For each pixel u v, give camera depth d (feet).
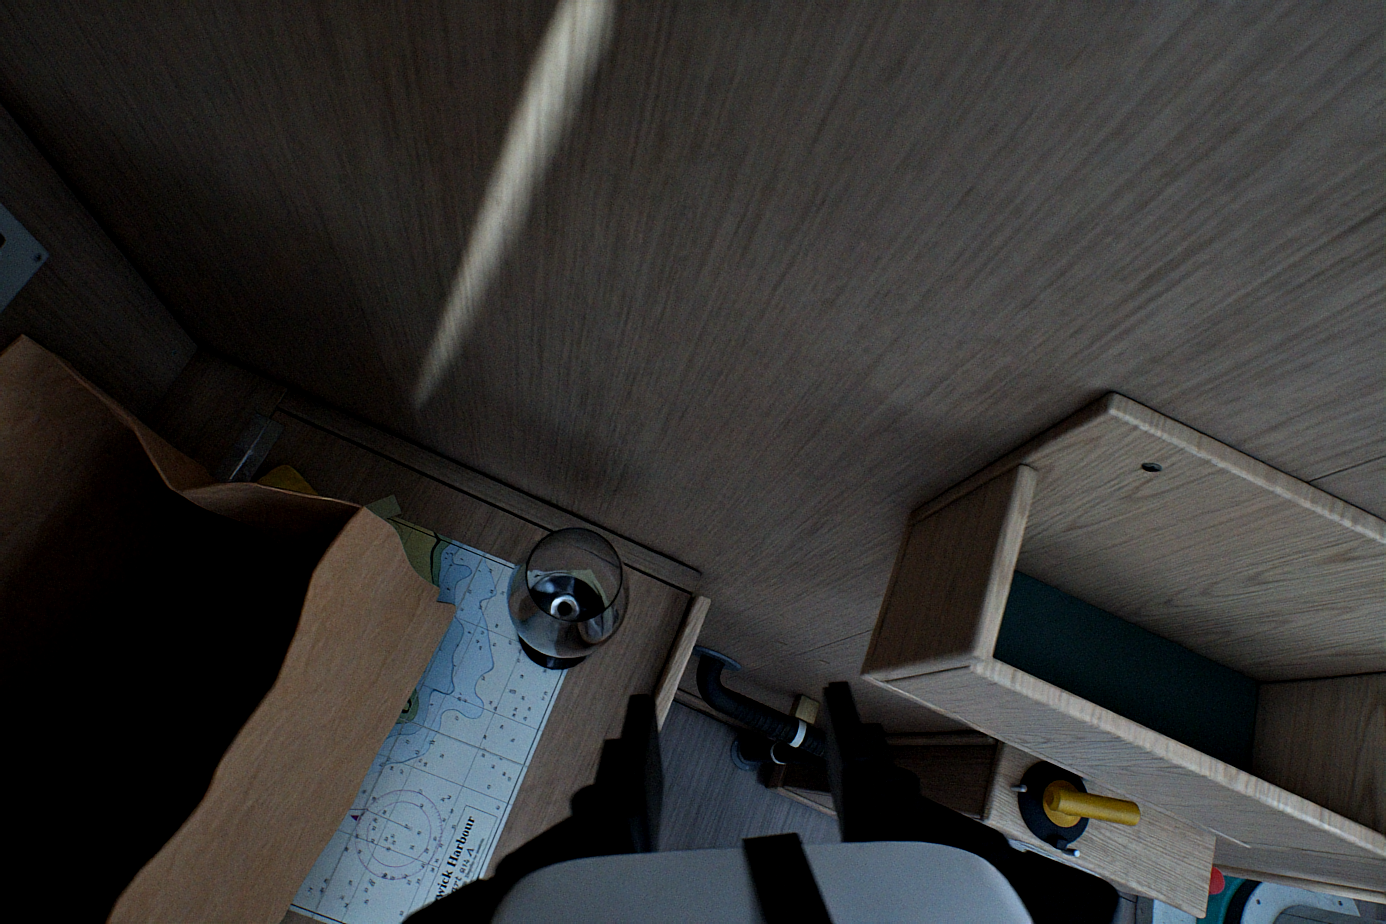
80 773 1.690
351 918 1.953
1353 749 1.277
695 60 0.798
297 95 1.094
